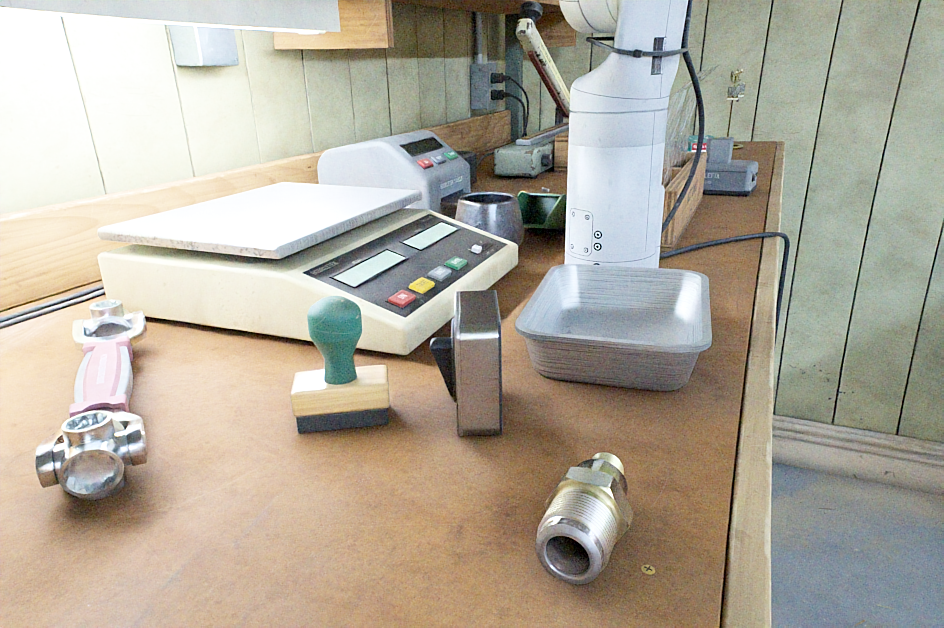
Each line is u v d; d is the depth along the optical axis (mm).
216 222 643
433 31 1529
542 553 310
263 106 1050
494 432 430
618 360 479
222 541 350
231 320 597
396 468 404
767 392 485
